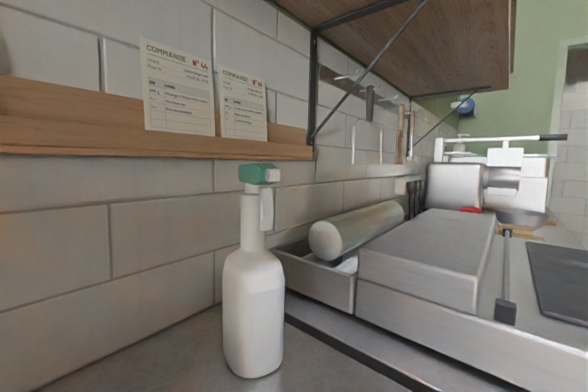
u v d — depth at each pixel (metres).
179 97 0.377
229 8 0.437
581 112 2.948
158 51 0.355
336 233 0.501
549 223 1.141
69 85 0.288
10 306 0.266
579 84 2.946
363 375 0.317
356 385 0.302
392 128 1.073
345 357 0.345
